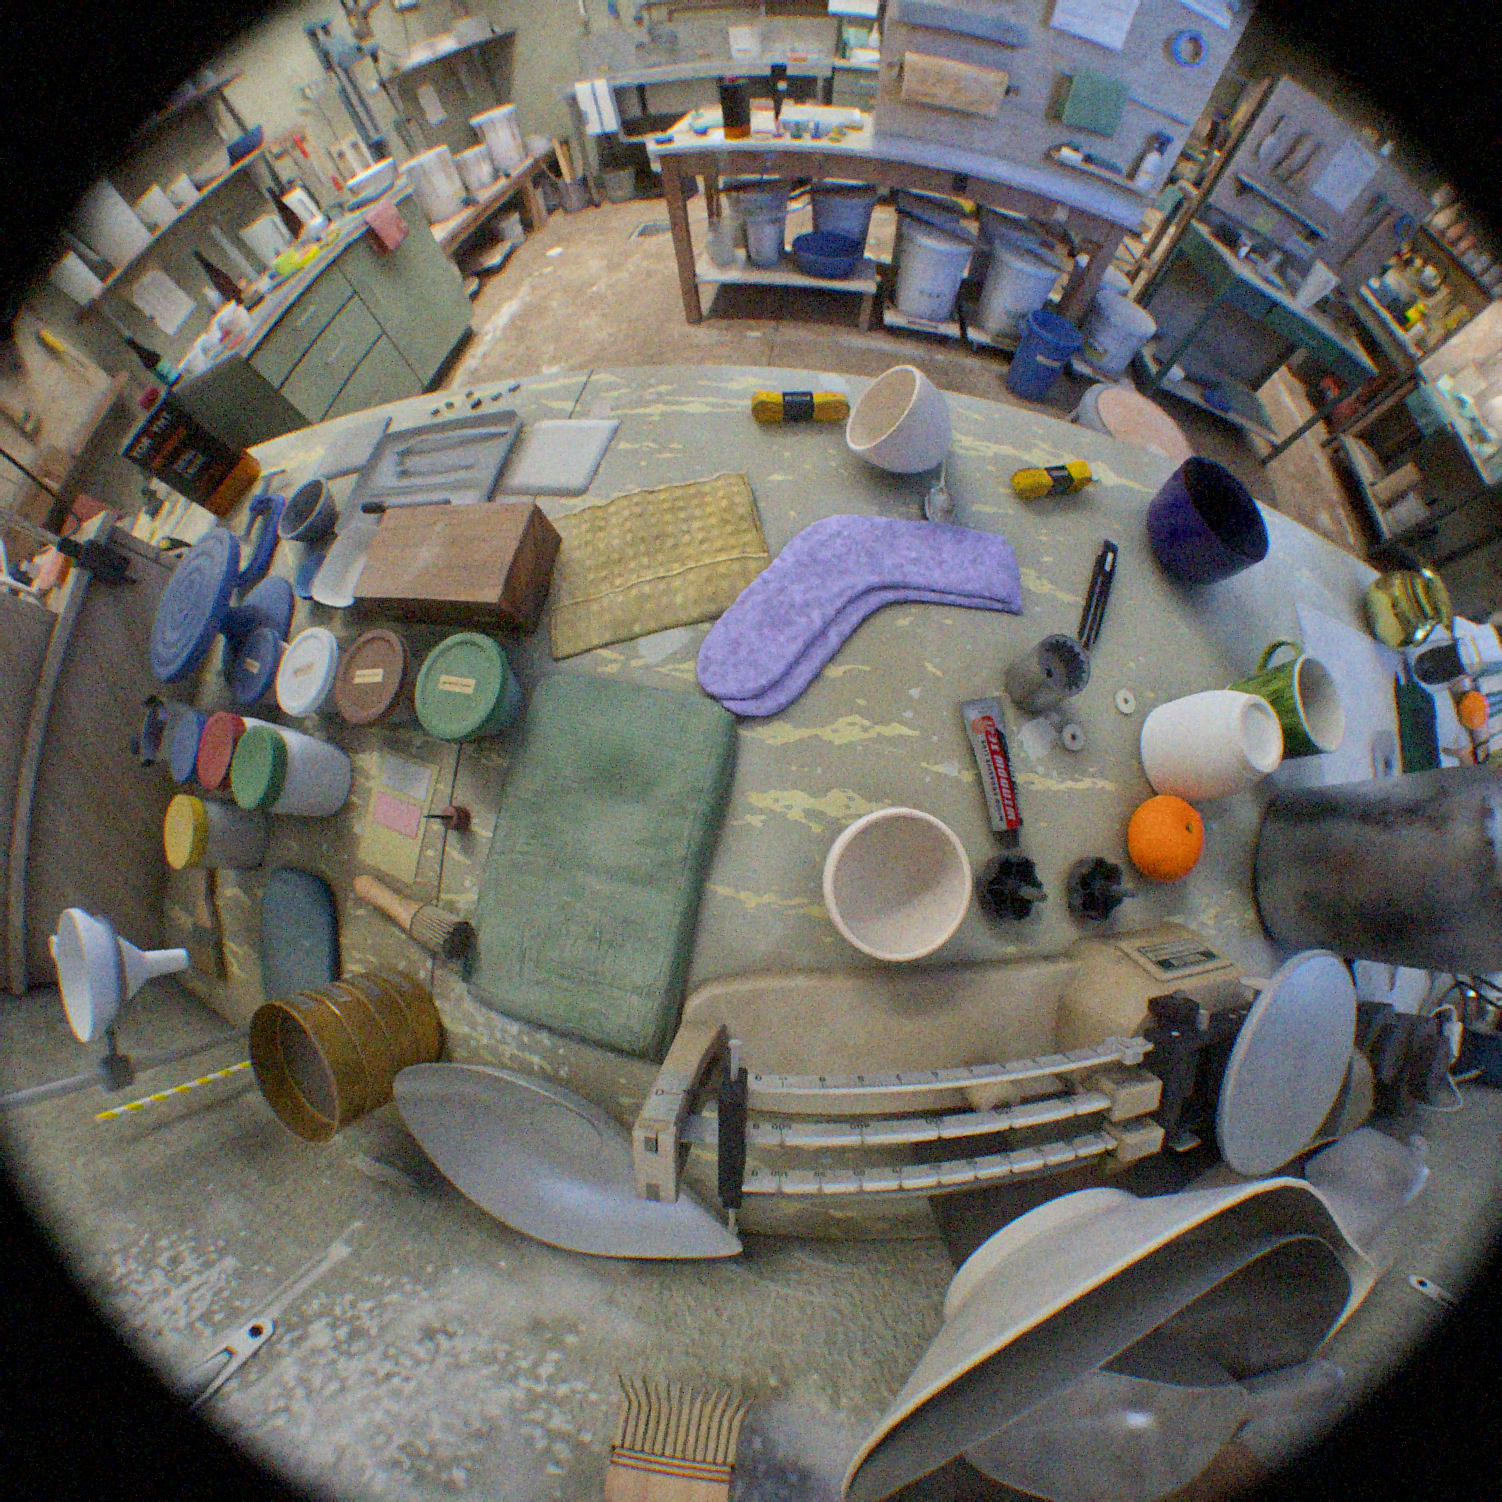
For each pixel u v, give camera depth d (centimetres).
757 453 38.3
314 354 91.0
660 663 34.5
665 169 94.2
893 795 32.5
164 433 25.5
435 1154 21.7
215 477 35.5
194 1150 13.1
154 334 51.6
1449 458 93.9
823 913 31.0
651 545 36.1
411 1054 24.7
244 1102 20.2
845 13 89.5
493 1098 26.6
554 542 34.8
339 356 101.1
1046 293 124.2
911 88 57.9
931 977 28.2
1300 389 175.3
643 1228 22.4
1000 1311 7.9
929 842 28.5
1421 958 14.0
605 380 40.8
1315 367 160.5
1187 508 29.0
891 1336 16.6
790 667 33.4
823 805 32.4
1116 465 38.8
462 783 32.8
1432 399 76.7
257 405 86.3
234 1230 10.1
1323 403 163.2
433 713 29.1
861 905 29.9
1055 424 39.7
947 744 33.2
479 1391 9.0
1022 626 35.0
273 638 30.7
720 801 31.8
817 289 168.0
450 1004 29.5
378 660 30.0
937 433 31.2
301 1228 13.4
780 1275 22.0
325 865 31.4
